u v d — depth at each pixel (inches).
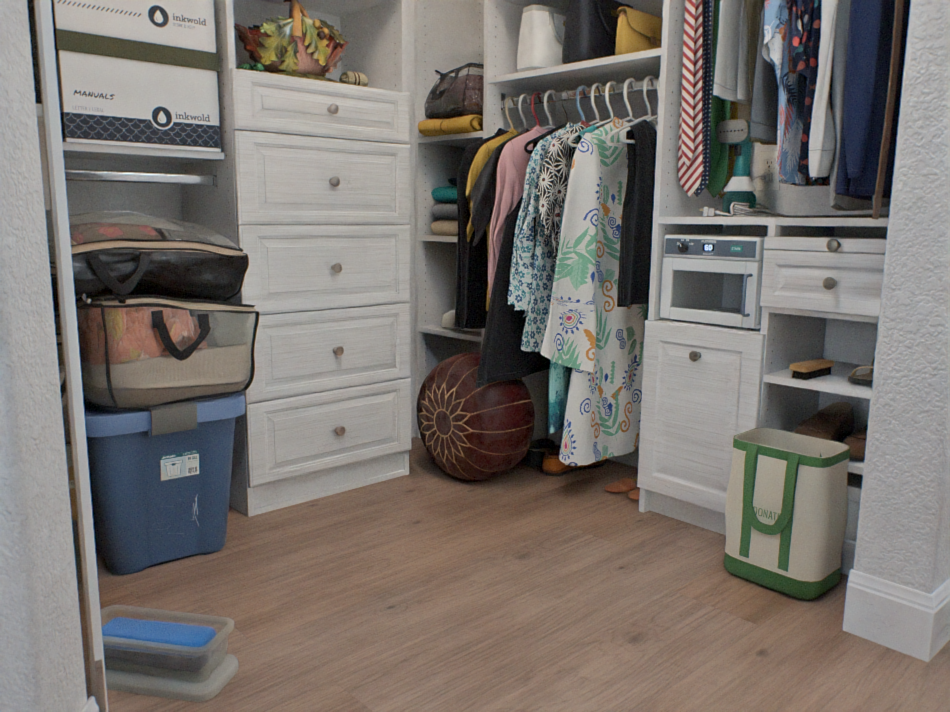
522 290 96.55
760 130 78.19
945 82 59.08
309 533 88.95
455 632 68.10
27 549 42.37
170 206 96.45
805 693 59.83
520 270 96.09
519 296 96.42
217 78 86.77
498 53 107.94
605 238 95.81
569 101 115.10
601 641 66.88
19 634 42.98
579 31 96.34
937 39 59.14
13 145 40.55
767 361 82.86
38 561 43.22
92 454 74.74
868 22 65.72
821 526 72.19
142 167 93.60
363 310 99.81
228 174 87.45
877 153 69.33
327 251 95.10
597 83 97.36
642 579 78.44
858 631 68.12
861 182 69.34
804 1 69.44
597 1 96.56
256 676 61.32
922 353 62.37
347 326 98.63
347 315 98.28
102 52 77.14
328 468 99.60
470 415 100.27
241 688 59.75
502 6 107.27
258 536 87.99
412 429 127.61
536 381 122.50
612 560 82.73
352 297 98.49
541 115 115.22
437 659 63.92
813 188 90.68
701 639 67.36
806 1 69.41
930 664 63.91
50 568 44.49
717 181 92.31
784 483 72.97
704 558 83.44
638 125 87.92
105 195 91.24
